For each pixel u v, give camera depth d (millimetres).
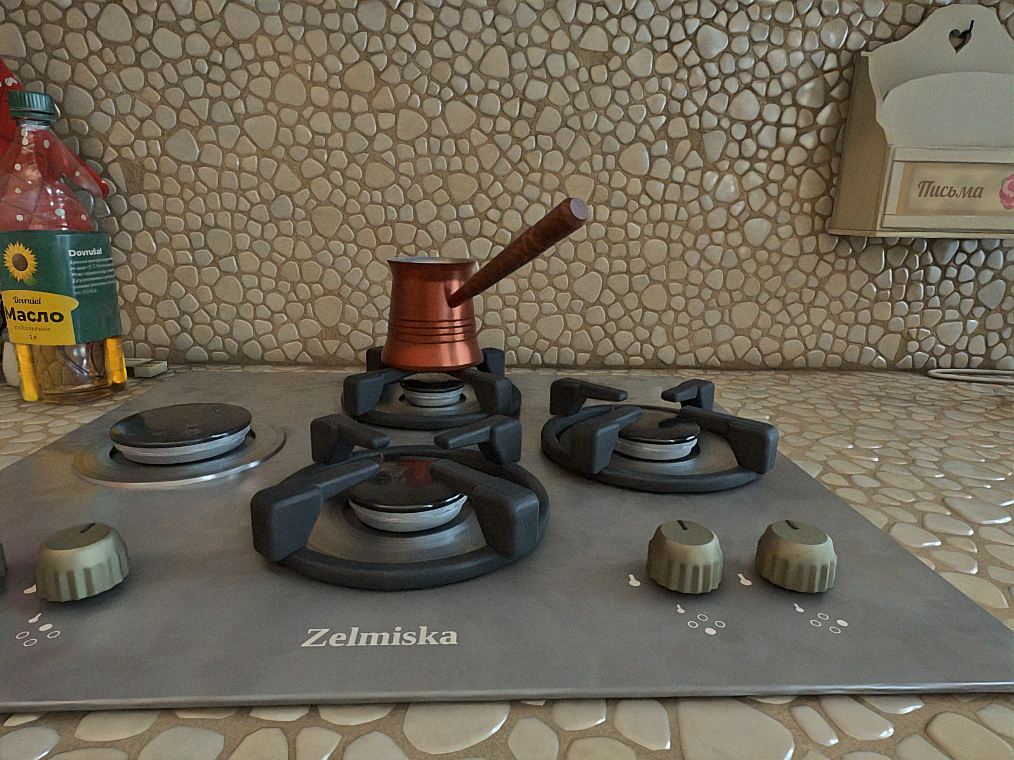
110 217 735
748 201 769
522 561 340
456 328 572
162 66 699
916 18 727
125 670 255
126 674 253
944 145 716
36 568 292
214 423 475
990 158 676
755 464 441
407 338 567
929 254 798
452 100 723
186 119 713
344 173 736
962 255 800
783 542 313
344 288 769
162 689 245
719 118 744
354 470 349
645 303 794
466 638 278
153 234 743
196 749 227
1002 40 729
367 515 360
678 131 744
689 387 538
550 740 234
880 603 311
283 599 303
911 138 712
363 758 224
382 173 739
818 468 497
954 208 691
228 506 395
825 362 828
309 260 760
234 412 503
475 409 591
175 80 702
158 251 748
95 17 684
